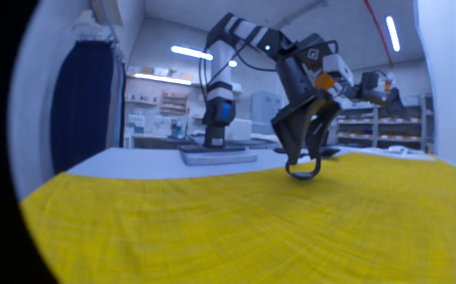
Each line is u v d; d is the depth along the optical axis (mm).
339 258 66
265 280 54
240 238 91
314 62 243
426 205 93
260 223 114
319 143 271
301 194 182
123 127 841
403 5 1058
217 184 199
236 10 2012
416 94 2070
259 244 86
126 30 1241
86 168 122
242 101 3177
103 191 94
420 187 147
